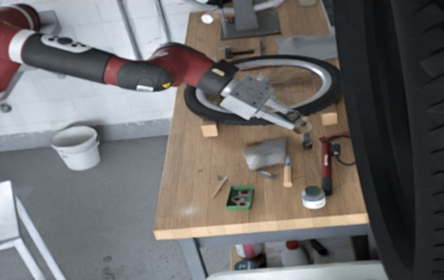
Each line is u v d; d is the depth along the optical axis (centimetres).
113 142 369.8
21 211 209.3
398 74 90.3
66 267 281.8
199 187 182.5
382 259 66.9
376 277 171.6
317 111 199.1
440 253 40.7
